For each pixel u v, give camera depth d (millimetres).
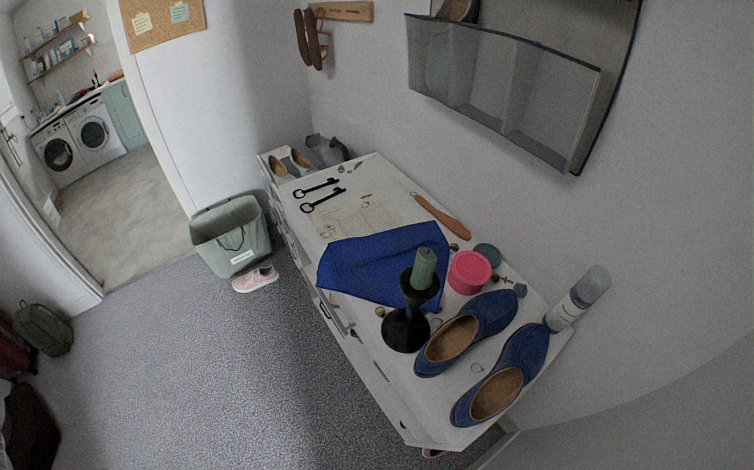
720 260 178
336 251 622
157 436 762
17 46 908
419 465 799
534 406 678
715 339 180
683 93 178
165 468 662
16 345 608
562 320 431
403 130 782
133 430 744
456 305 534
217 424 869
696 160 193
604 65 262
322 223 696
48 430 461
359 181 819
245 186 1440
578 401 506
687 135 195
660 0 140
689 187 214
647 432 221
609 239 368
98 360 942
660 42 176
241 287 1328
